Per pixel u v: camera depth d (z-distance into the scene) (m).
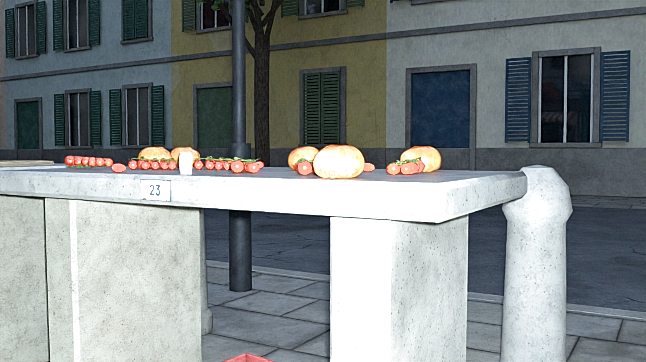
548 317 1.922
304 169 1.378
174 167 1.774
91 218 1.751
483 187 1.264
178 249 2.065
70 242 1.706
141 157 1.819
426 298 1.385
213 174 1.446
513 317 1.971
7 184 1.718
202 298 2.801
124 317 1.867
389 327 1.212
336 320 1.263
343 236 1.244
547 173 1.935
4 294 2.216
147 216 1.939
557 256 1.925
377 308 1.212
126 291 1.871
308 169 1.381
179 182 1.366
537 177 1.929
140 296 1.921
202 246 2.807
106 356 1.809
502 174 1.445
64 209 1.713
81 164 1.854
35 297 2.328
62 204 1.717
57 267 1.743
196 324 2.152
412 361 1.323
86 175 1.542
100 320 1.787
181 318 2.085
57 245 1.738
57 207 1.729
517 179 1.532
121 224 1.848
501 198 1.397
